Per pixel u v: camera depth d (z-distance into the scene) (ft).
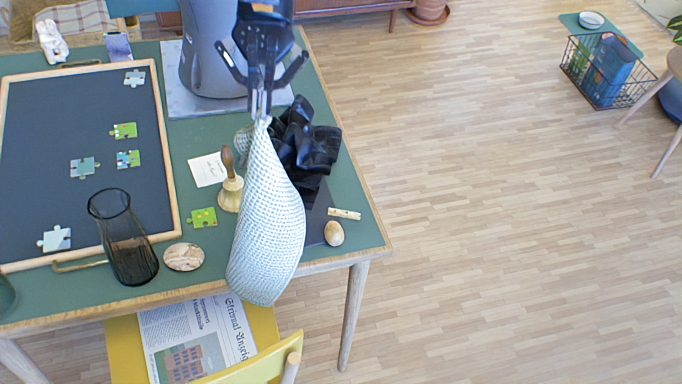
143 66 4.598
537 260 6.450
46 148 3.911
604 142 7.903
